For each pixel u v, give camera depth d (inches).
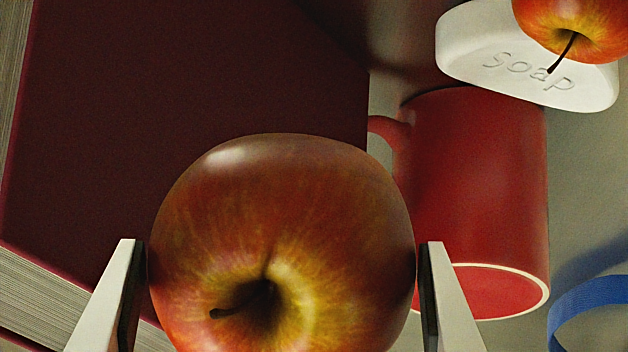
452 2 24.07
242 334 11.17
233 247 10.86
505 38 22.99
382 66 26.21
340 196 10.99
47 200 17.52
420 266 11.44
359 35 25.24
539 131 26.92
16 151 17.19
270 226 10.81
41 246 17.25
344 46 25.62
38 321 19.61
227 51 22.03
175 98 20.49
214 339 11.18
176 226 11.21
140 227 19.13
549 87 24.60
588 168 29.63
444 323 10.46
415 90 26.98
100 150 18.67
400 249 11.29
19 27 18.45
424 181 26.05
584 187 30.49
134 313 11.04
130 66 19.65
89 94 18.69
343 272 10.83
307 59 24.34
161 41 20.45
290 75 23.69
